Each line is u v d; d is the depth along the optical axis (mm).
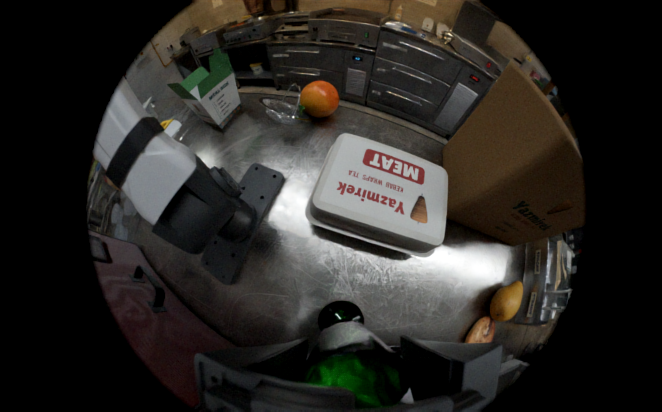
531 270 194
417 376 52
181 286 195
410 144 301
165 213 94
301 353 81
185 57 1237
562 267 205
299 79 1391
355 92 1374
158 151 66
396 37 742
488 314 195
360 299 213
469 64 656
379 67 1047
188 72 1503
